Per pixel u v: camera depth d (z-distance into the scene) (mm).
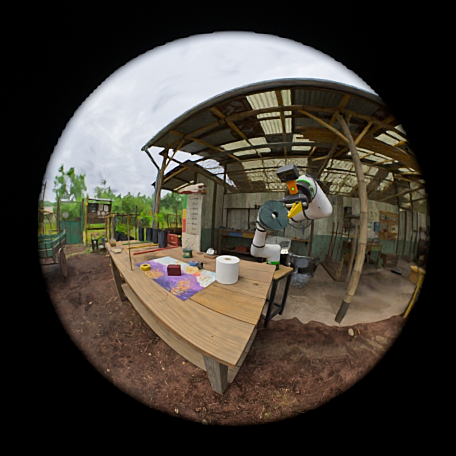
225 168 4368
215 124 1416
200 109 1032
